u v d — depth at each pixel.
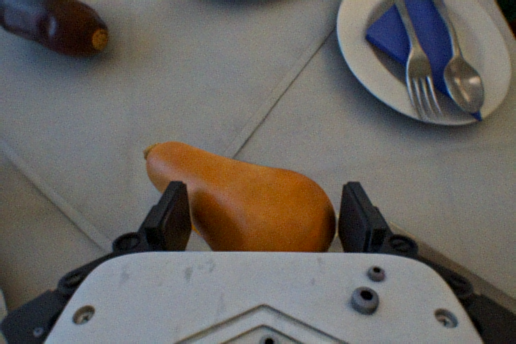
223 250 0.141
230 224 0.139
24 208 0.265
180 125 0.289
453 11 0.317
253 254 0.080
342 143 0.286
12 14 0.263
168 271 0.075
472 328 0.060
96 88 0.299
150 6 0.329
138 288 0.070
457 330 0.059
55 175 0.273
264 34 0.319
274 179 0.145
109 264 0.078
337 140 0.287
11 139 0.282
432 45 0.290
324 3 0.332
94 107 0.293
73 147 0.281
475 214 0.269
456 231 0.265
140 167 0.276
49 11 0.250
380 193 0.274
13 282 0.246
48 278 0.248
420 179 0.278
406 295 0.068
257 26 0.321
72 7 0.257
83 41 0.269
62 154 0.279
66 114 0.291
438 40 0.292
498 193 0.275
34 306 0.088
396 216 0.268
